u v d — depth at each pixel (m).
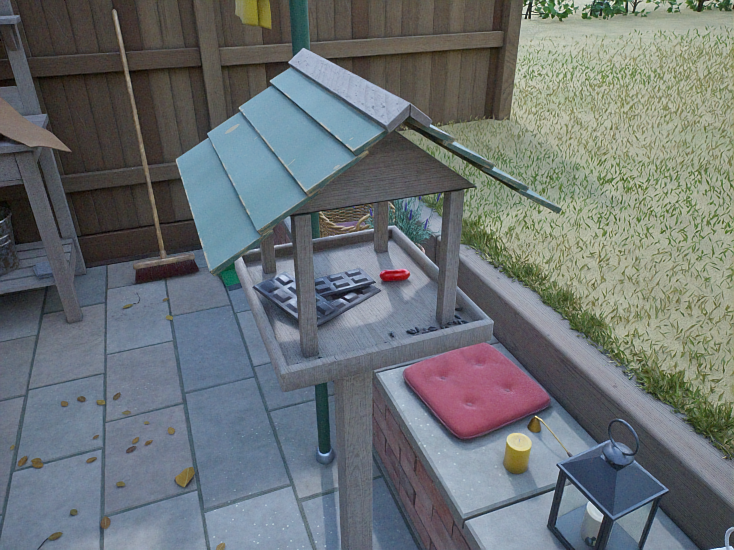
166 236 3.313
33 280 2.618
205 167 0.799
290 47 3.061
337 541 1.706
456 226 0.739
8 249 2.644
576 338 1.635
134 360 2.461
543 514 1.316
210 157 0.818
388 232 1.052
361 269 0.935
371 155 0.654
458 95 3.609
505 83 3.595
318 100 0.724
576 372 1.545
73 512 1.794
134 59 2.822
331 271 0.951
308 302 0.711
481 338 0.795
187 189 0.770
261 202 0.620
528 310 1.761
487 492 1.370
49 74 2.723
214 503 1.825
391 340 0.783
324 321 0.811
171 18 2.838
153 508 1.810
